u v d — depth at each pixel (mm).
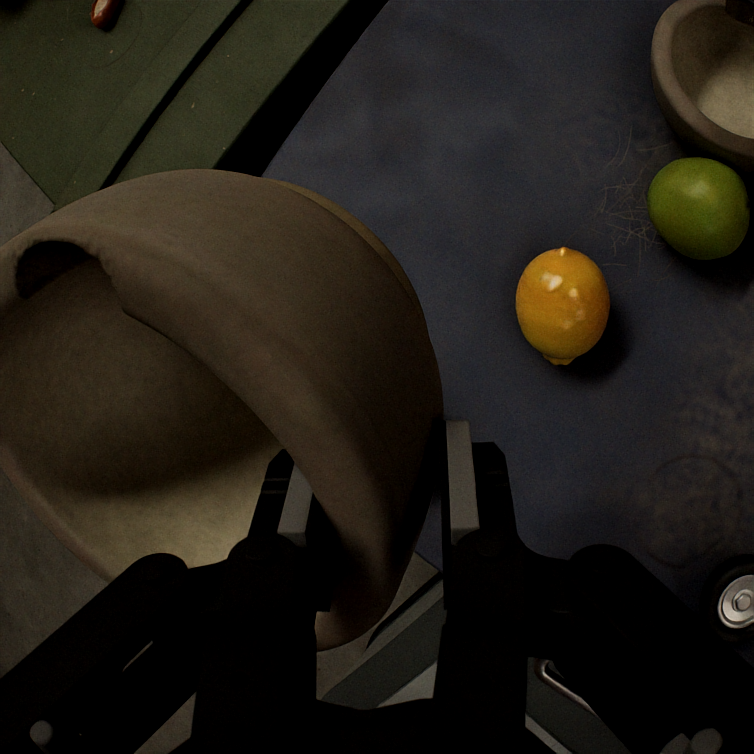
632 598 95
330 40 637
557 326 396
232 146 645
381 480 122
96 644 94
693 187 367
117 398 199
